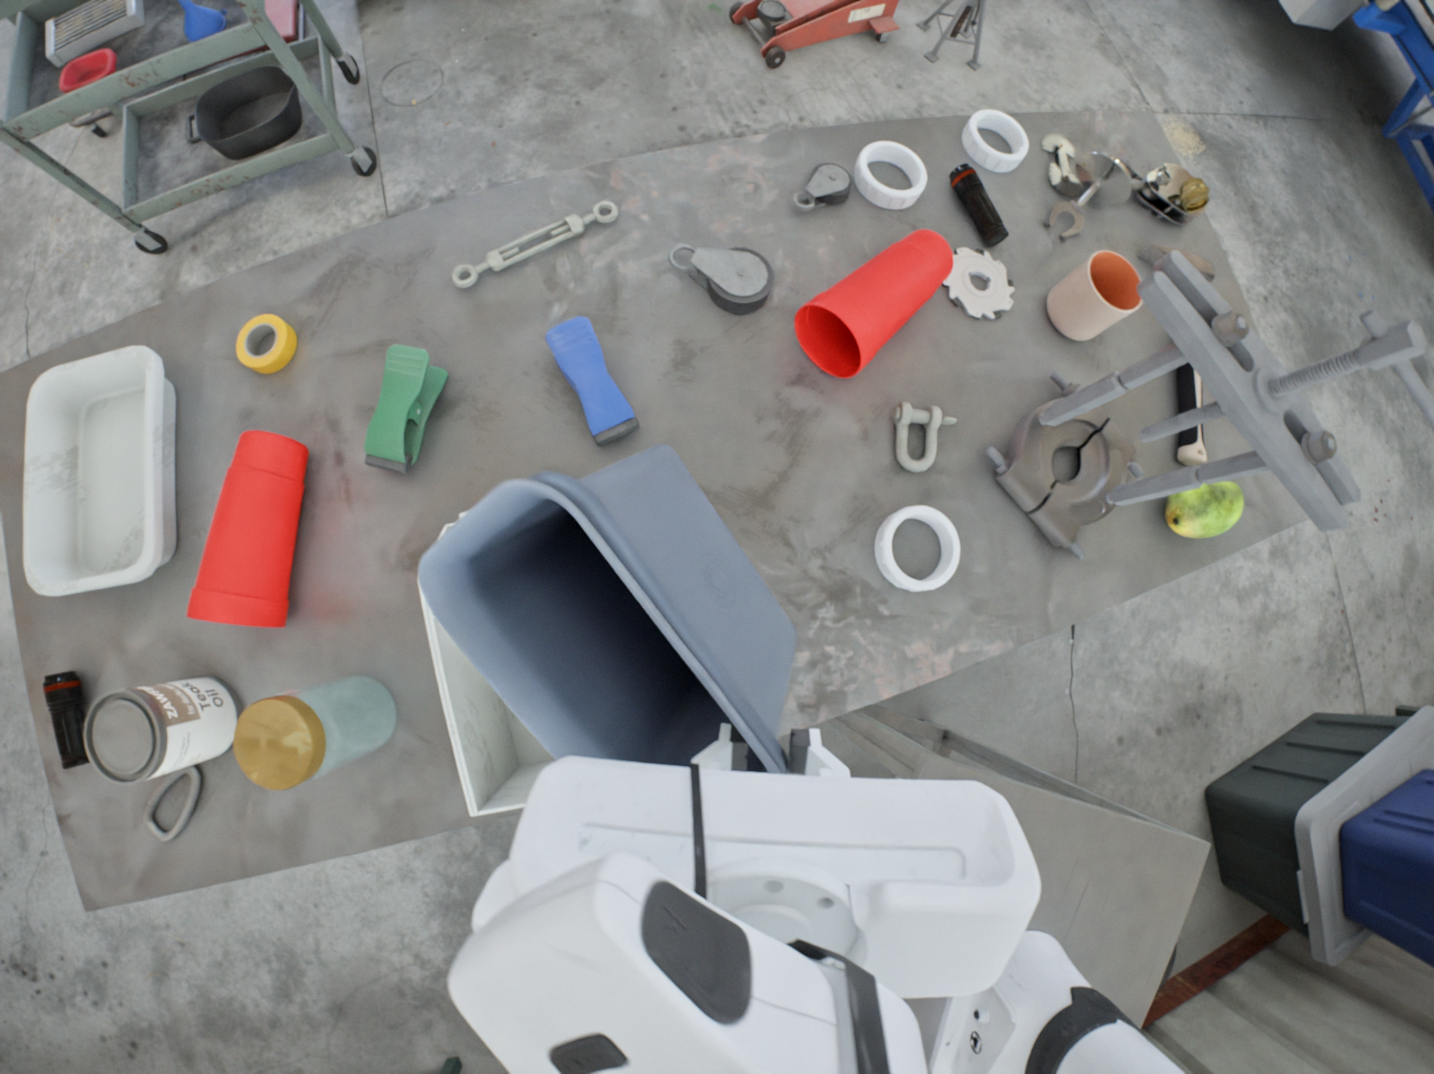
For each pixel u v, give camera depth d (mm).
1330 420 1592
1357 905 993
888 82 1544
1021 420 550
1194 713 1438
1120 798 1396
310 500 490
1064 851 541
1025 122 598
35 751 1163
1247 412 311
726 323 537
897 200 550
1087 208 593
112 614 462
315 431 496
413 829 472
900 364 549
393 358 459
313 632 480
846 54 1543
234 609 403
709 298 539
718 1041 86
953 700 1380
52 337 1261
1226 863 1367
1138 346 580
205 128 1159
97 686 454
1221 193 1640
